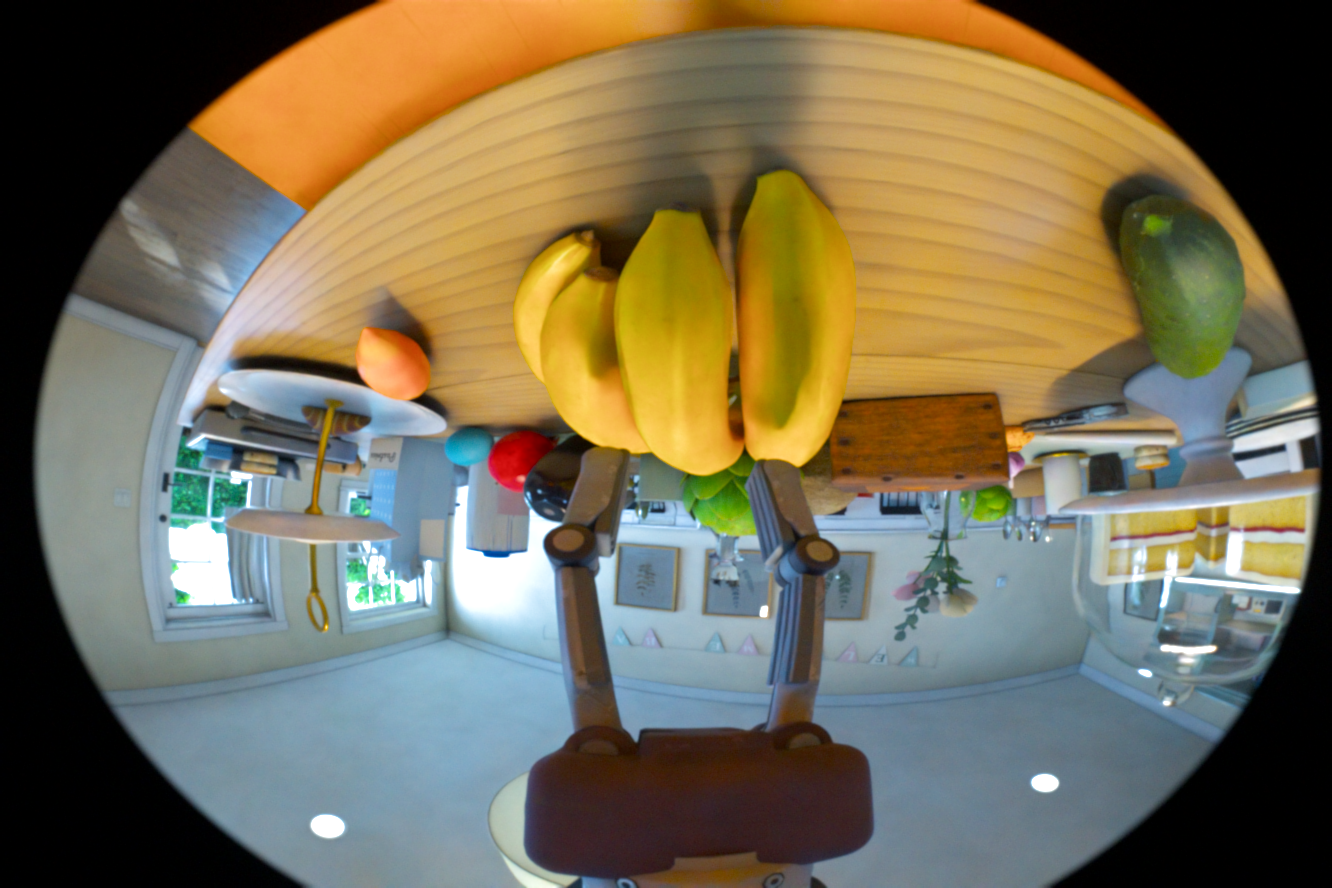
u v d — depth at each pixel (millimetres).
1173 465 809
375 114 75
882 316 144
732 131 55
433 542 528
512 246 105
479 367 228
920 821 586
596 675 53
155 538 612
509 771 1081
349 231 75
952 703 1607
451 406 328
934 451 231
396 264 103
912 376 210
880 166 59
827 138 53
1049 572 1738
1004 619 1773
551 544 75
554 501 322
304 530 196
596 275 89
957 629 1869
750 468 278
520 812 357
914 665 1878
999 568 1880
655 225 66
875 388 241
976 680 1705
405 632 2363
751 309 88
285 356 167
